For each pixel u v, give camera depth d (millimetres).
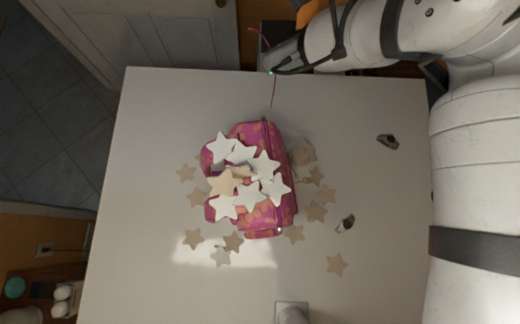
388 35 202
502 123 143
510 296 132
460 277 151
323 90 993
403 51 198
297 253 844
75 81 2031
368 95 988
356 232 861
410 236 858
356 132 950
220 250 831
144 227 863
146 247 847
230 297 810
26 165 1859
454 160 161
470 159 153
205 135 946
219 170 913
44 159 1871
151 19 1273
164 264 834
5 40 2124
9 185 1822
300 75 1009
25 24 2165
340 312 800
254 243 851
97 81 2032
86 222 1657
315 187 898
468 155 154
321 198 883
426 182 904
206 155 604
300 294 813
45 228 1331
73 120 1948
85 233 1653
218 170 913
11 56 2086
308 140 942
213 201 546
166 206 880
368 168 916
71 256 1534
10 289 1077
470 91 156
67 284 1068
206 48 1451
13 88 2014
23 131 1925
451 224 161
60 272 1215
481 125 150
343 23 235
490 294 137
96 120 1949
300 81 1003
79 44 1467
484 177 147
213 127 954
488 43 166
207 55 1509
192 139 941
